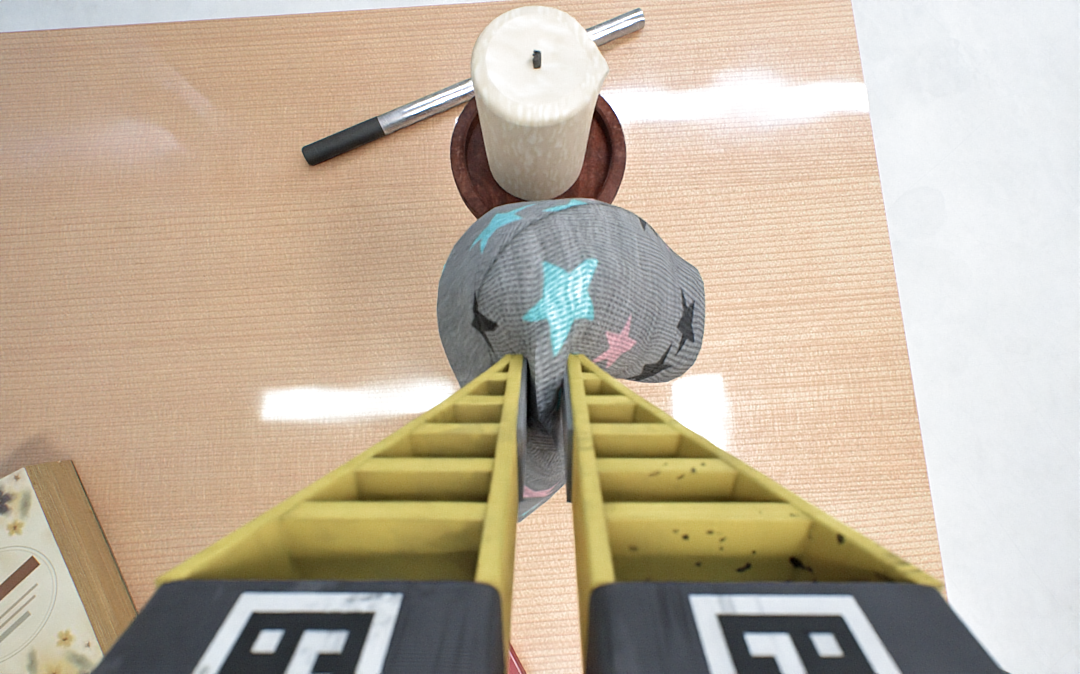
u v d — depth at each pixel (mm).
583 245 118
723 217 439
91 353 422
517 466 94
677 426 90
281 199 439
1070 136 451
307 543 71
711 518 68
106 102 449
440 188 441
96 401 417
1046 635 400
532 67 153
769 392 421
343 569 73
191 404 417
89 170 441
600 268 118
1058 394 423
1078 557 407
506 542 68
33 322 425
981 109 453
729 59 457
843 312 429
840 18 462
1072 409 421
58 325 425
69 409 416
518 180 189
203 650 51
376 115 449
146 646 52
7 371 420
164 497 408
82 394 418
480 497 81
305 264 432
